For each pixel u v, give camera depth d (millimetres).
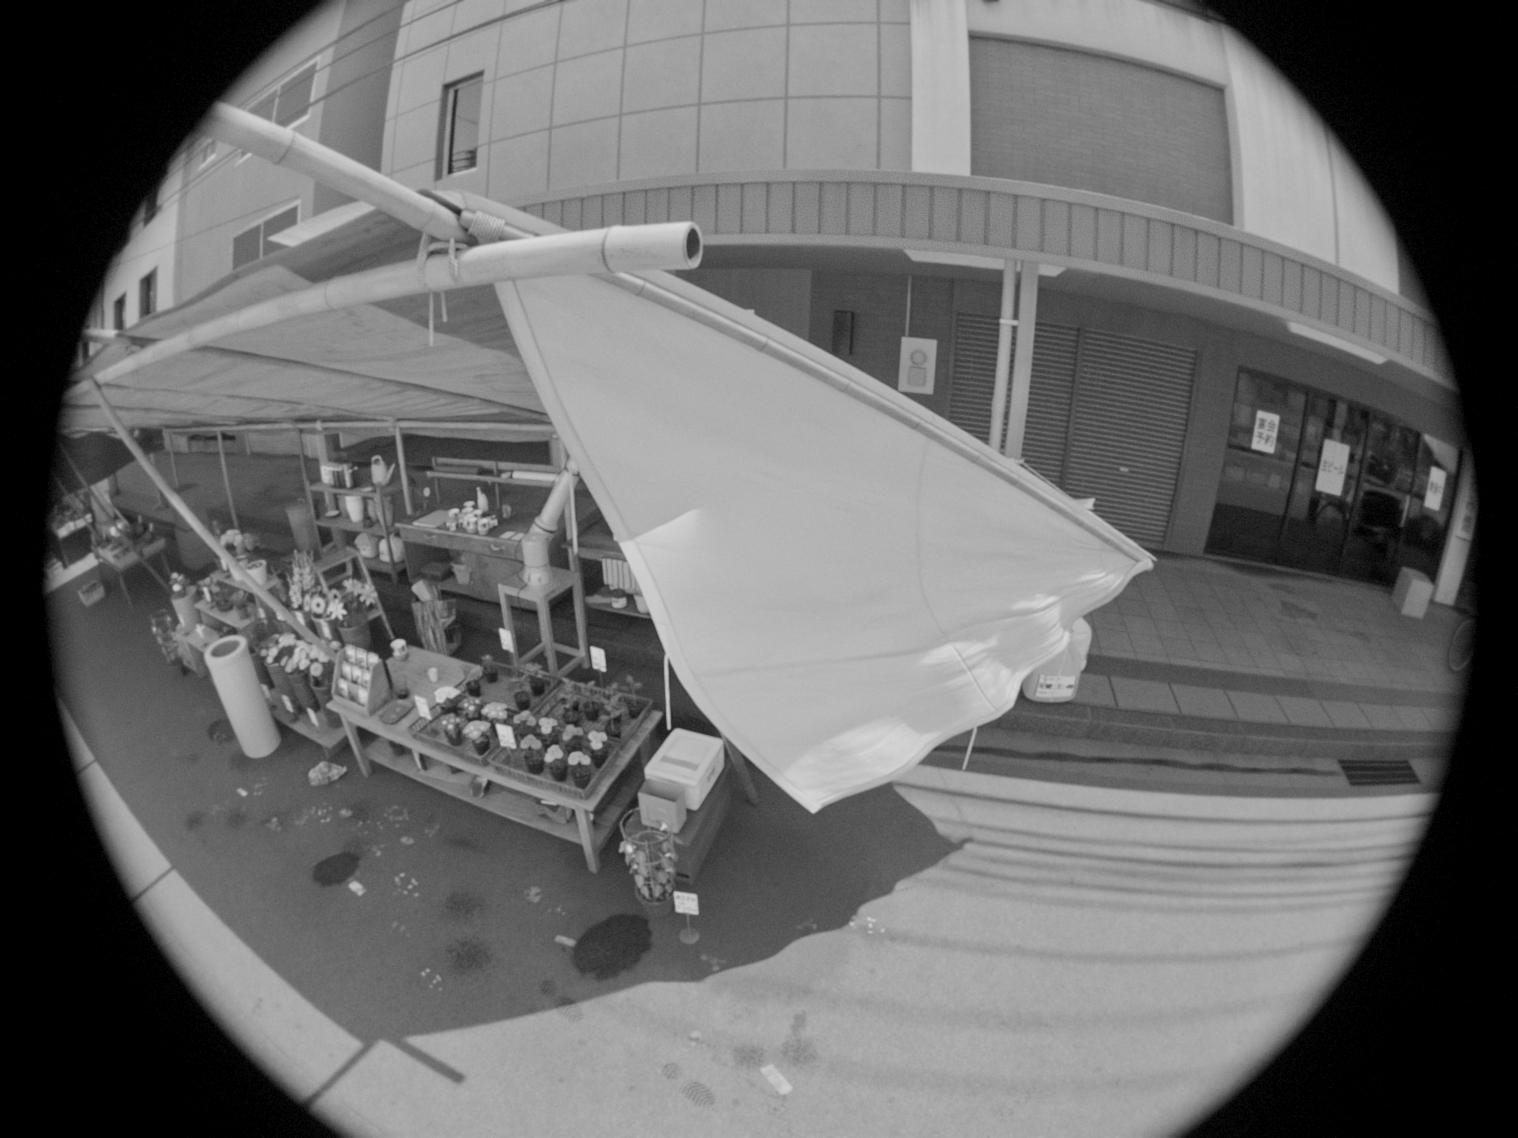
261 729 3128
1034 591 2055
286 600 3769
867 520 1556
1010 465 1681
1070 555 2097
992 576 1930
